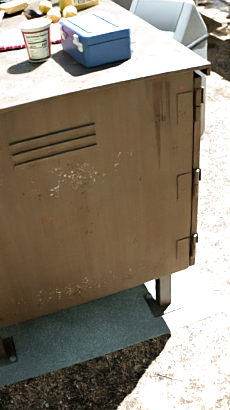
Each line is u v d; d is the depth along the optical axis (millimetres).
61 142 1149
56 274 1409
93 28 1163
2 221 1228
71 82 1110
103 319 1744
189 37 2226
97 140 1185
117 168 1257
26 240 1293
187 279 1869
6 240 1269
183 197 1400
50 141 1140
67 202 1266
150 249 1486
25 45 1222
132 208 1359
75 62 1216
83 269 1436
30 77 1162
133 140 1222
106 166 1241
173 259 1554
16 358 1620
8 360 1615
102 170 1244
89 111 1128
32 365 1600
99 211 1323
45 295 1446
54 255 1361
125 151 1234
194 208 1450
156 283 1718
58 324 1740
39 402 1484
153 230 1441
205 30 2363
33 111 1077
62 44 1292
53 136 1128
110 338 1672
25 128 1096
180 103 1201
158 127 1225
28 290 1409
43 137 1120
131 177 1292
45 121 1103
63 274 1419
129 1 3019
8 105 1039
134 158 1257
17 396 1506
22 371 1581
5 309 1423
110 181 1275
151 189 1342
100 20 1219
